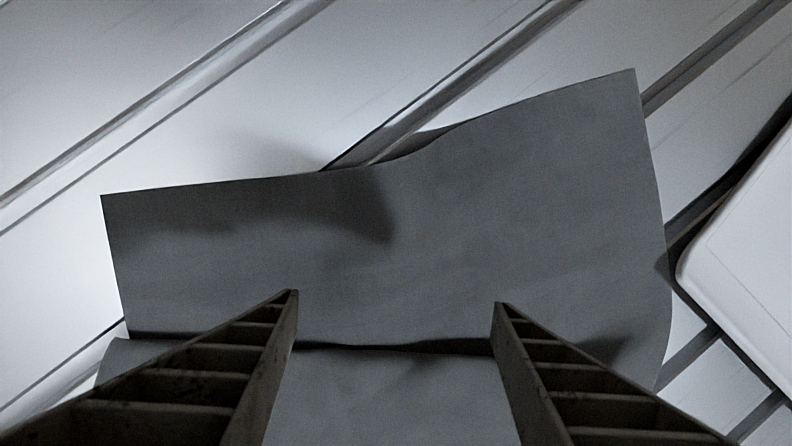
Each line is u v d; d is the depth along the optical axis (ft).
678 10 0.799
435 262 0.731
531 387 0.374
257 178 0.679
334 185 0.695
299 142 0.690
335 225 0.702
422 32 0.711
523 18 0.743
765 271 0.872
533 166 0.768
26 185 0.631
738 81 0.840
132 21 0.628
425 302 0.747
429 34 0.714
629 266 0.827
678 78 0.849
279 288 0.702
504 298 0.782
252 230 0.685
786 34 0.851
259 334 0.426
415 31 0.709
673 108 0.817
